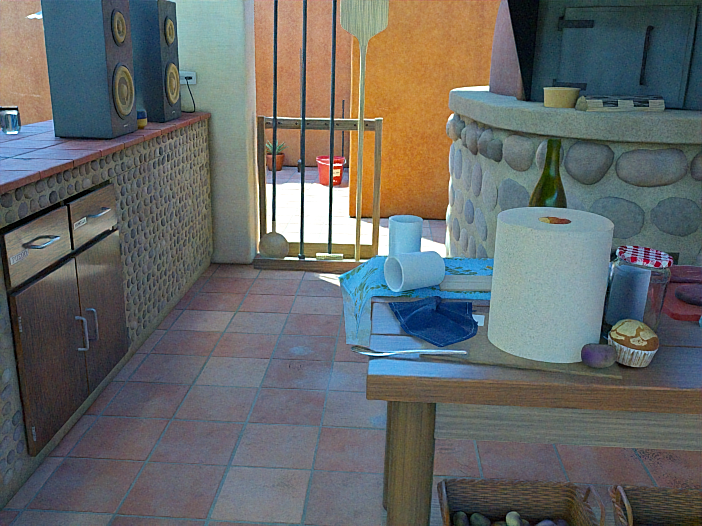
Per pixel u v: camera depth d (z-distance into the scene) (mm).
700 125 2525
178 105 3767
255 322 3532
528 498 1646
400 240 1486
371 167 5626
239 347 3235
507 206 3005
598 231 1007
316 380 2924
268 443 2454
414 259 1344
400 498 1088
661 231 2679
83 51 2795
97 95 2842
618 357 1056
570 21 2990
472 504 1651
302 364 3071
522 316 1056
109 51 2825
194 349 3206
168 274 3531
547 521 1564
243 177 4290
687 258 2715
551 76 3126
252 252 4482
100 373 2665
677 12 2764
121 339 2867
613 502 1578
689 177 2617
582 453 2422
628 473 2311
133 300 3049
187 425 2561
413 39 5322
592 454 2417
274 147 4344
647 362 1049
